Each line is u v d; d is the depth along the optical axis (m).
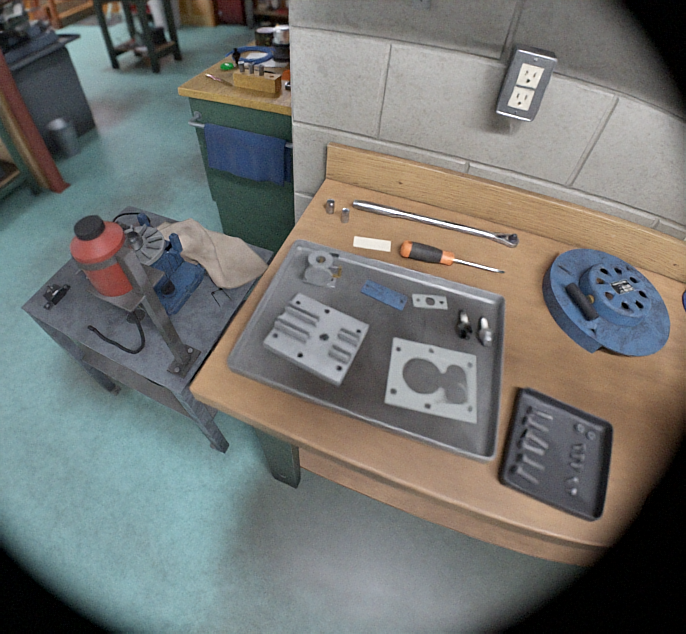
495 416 0.489
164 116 2.989
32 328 1.623
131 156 2.583
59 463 1.237
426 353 0.568
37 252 1.951
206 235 1.156
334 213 0.796
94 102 3.237
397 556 1.071
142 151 2.625
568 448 0.466
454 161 0.742
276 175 1.214
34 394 1.410
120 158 2.569
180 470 1.246
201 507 1.168
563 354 0.567
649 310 0.553
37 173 2.226
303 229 0.762
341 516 1.155
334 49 0.676
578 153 0.621
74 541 1.067
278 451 0.847
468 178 0.734
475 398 0.519
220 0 4.554
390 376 0.543
